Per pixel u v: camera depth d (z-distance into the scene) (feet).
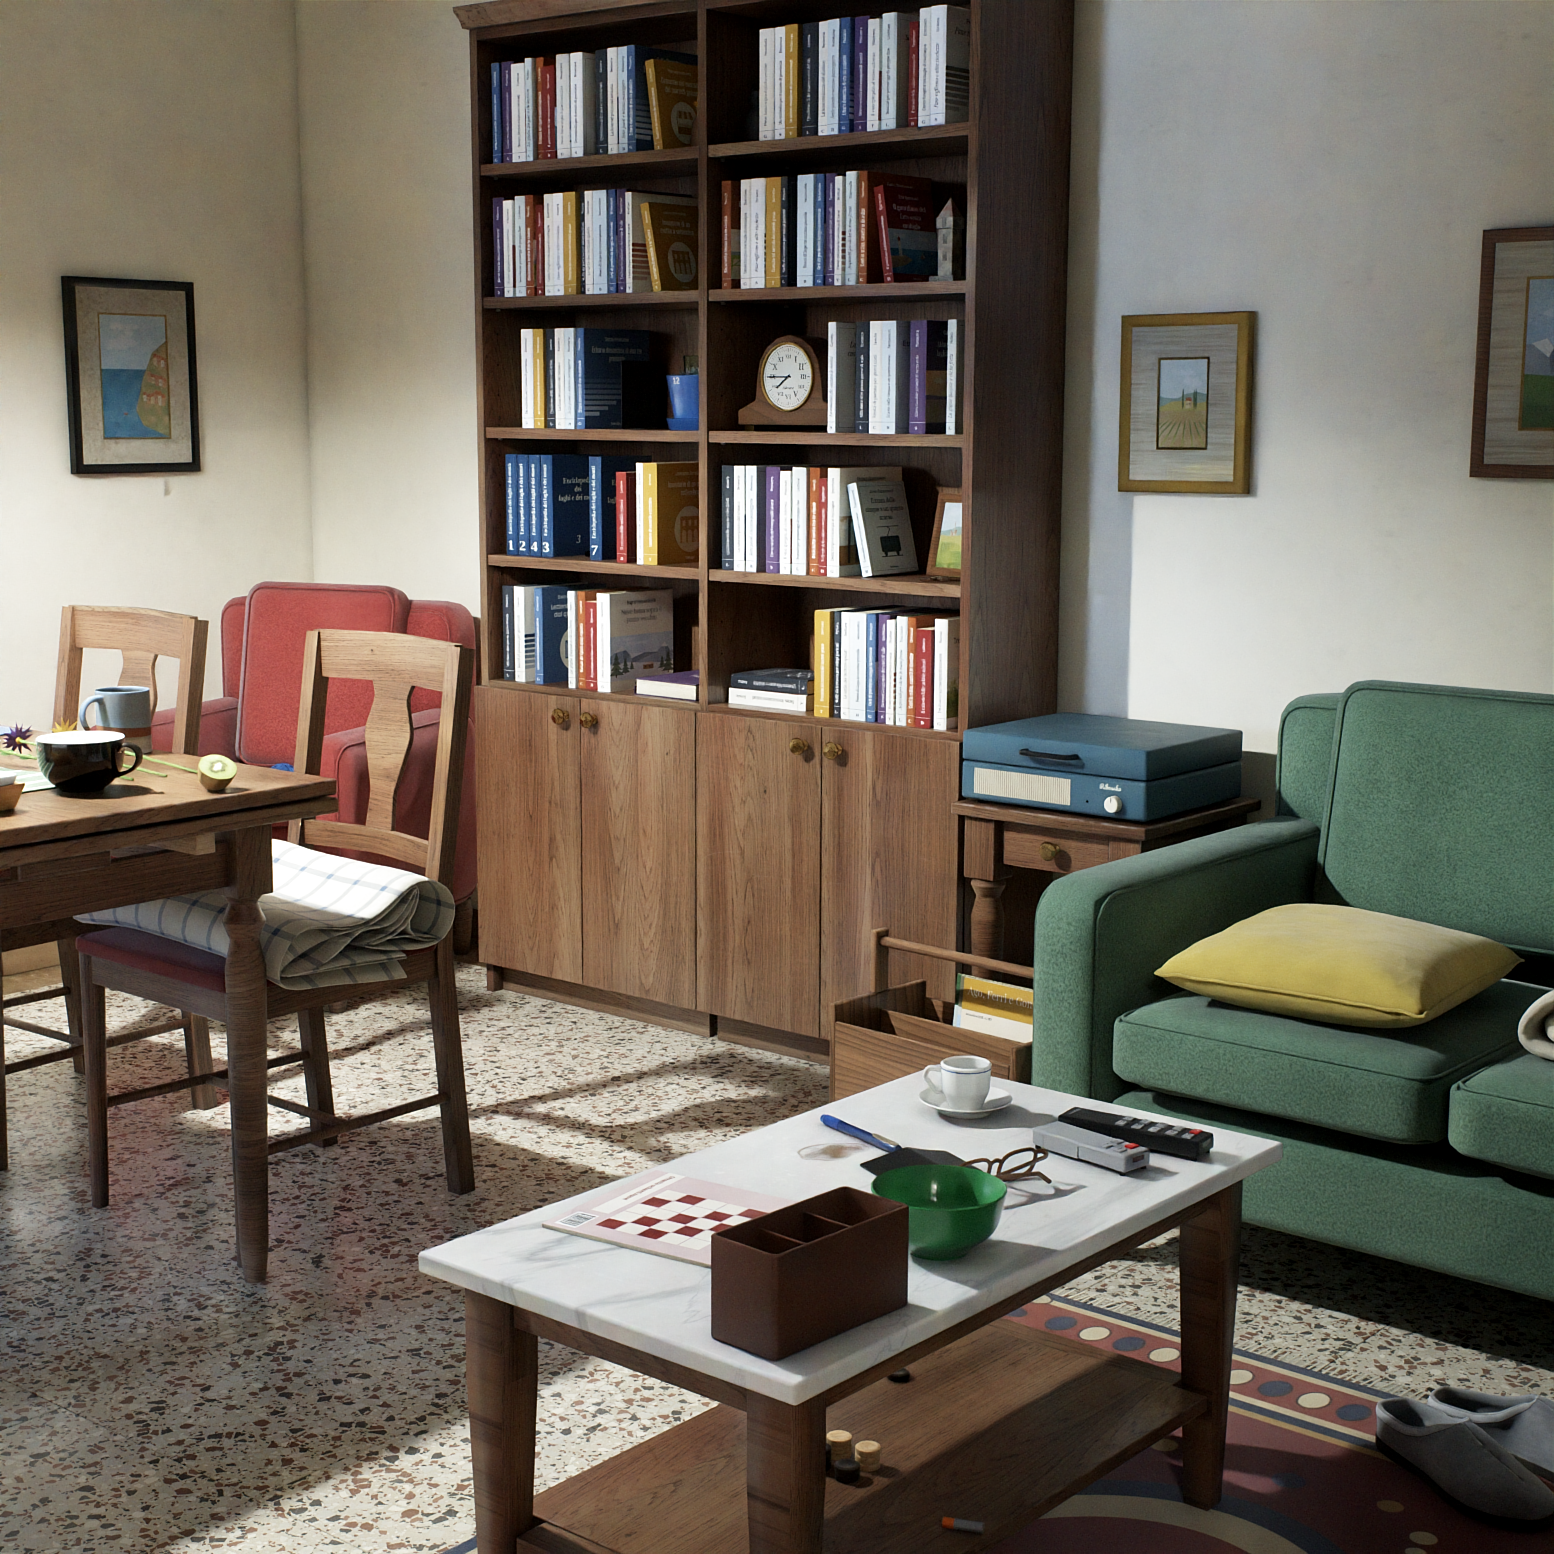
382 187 18.305
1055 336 14.349
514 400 16.660
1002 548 14.159
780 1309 6.923
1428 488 13.081
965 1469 8.406
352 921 11.685
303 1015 13.419
